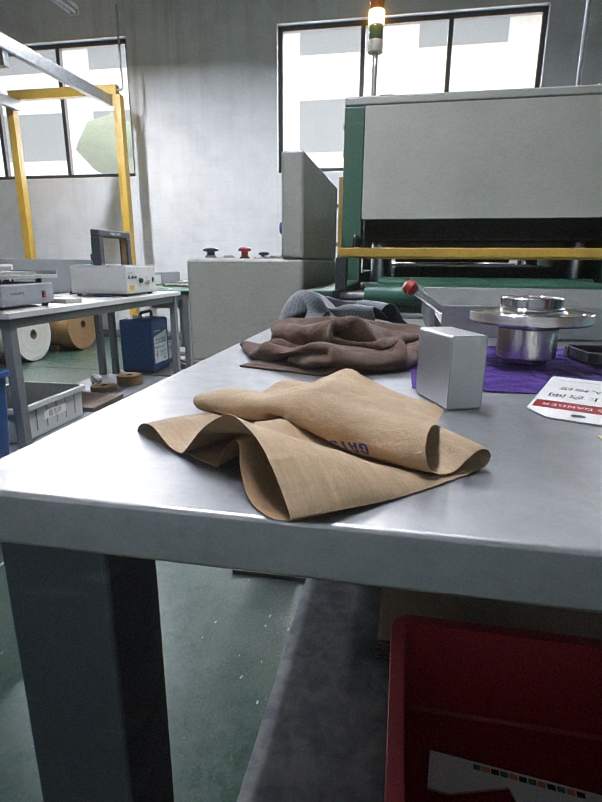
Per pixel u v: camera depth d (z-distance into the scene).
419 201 1.780
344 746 0.767
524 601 0.221
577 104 1.621
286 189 1.205
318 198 1.399
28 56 4.434
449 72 5.520
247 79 5.850
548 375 0.533
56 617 0.314
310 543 0.234
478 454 0.298
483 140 1.695
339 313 0.940
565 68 5.259
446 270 2.064
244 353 0.656
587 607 0.216
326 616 1.048
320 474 0.237
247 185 6.152
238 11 5.689
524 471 0.289
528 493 0.262
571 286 1.140
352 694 0.859
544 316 0.523
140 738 0.352
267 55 5.748
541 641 0.759
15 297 2.079
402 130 1.733
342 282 1.216
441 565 0.224
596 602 0.215
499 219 1.873
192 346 1.353
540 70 5.361
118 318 6.917
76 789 0.352
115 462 0.298
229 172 6.152
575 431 0.359
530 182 1.701
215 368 0.562
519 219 1.860
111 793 0.346
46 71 4.673
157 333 3.799
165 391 0.462
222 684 1.258
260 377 0.520
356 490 0.242
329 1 5.499
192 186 6.278
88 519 0.254
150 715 0.366
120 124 5.715
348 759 0.747
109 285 2.867
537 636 0.765
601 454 0.316
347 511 0.241
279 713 0.822
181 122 6.108
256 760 0.744
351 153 1.781
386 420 0.290
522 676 0.779
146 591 0.349
